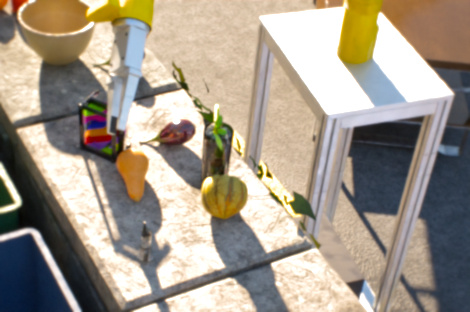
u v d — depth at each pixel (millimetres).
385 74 2302
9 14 2412
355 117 2192
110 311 1756
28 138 2028
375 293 3051
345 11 2261
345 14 2263
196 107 2169
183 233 1838
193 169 1991
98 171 1960
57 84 2191
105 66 2269
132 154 1909
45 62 2257
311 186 2330
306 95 2259
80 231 1824
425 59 3371
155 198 1908
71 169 1959
